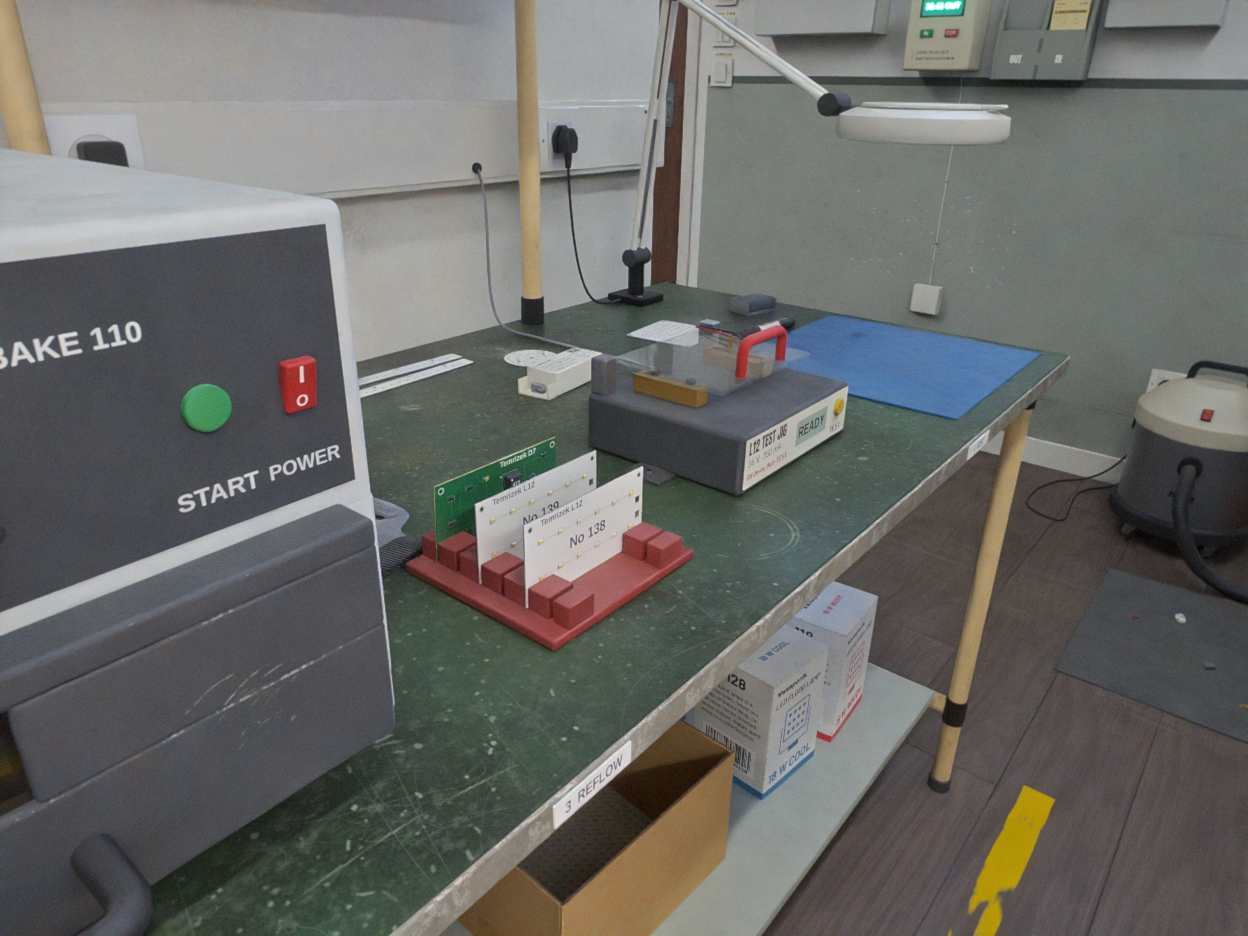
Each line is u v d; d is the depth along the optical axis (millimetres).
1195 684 1676
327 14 947
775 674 1087
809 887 1242
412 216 1105
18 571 284
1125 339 2413
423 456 789
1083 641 1802
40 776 281
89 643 282
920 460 798
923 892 1237
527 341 1146
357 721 385
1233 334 2250
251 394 332
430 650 520
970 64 2366
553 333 1185
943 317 2719
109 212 294
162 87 838
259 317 326
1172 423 2042
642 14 1340
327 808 406
